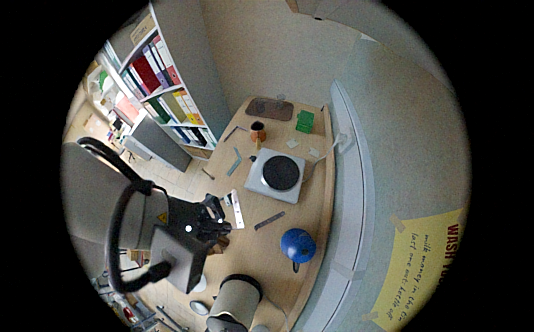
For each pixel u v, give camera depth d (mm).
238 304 168
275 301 266
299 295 267
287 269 329
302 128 543
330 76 436
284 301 265
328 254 291
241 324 104
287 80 558
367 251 141
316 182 462
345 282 131
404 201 100
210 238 159
